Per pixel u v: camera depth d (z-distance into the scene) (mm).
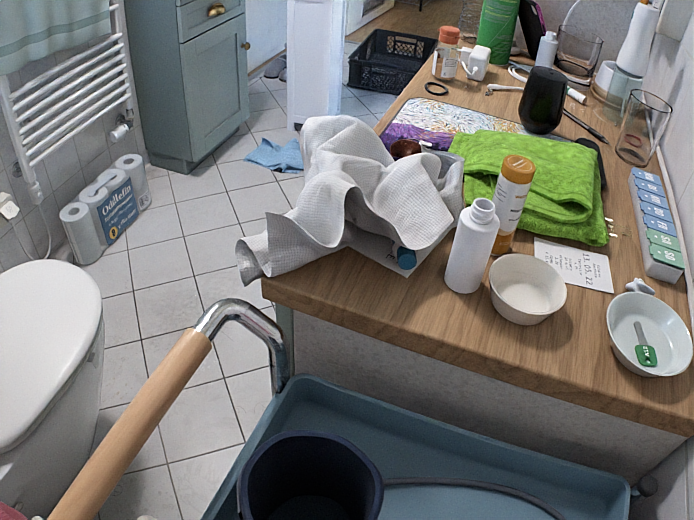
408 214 448
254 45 2697
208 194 1919
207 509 377
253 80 2694
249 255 437
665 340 397
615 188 579
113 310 1481
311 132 535
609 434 397
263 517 383
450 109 687
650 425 363
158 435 1196
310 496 417
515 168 409
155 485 1096
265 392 1313
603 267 467
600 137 664
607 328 412
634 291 431
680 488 346
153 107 1829
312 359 498
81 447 936
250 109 2435
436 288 440
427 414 483
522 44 945
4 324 855
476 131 602
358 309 419
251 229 1781
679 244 501
